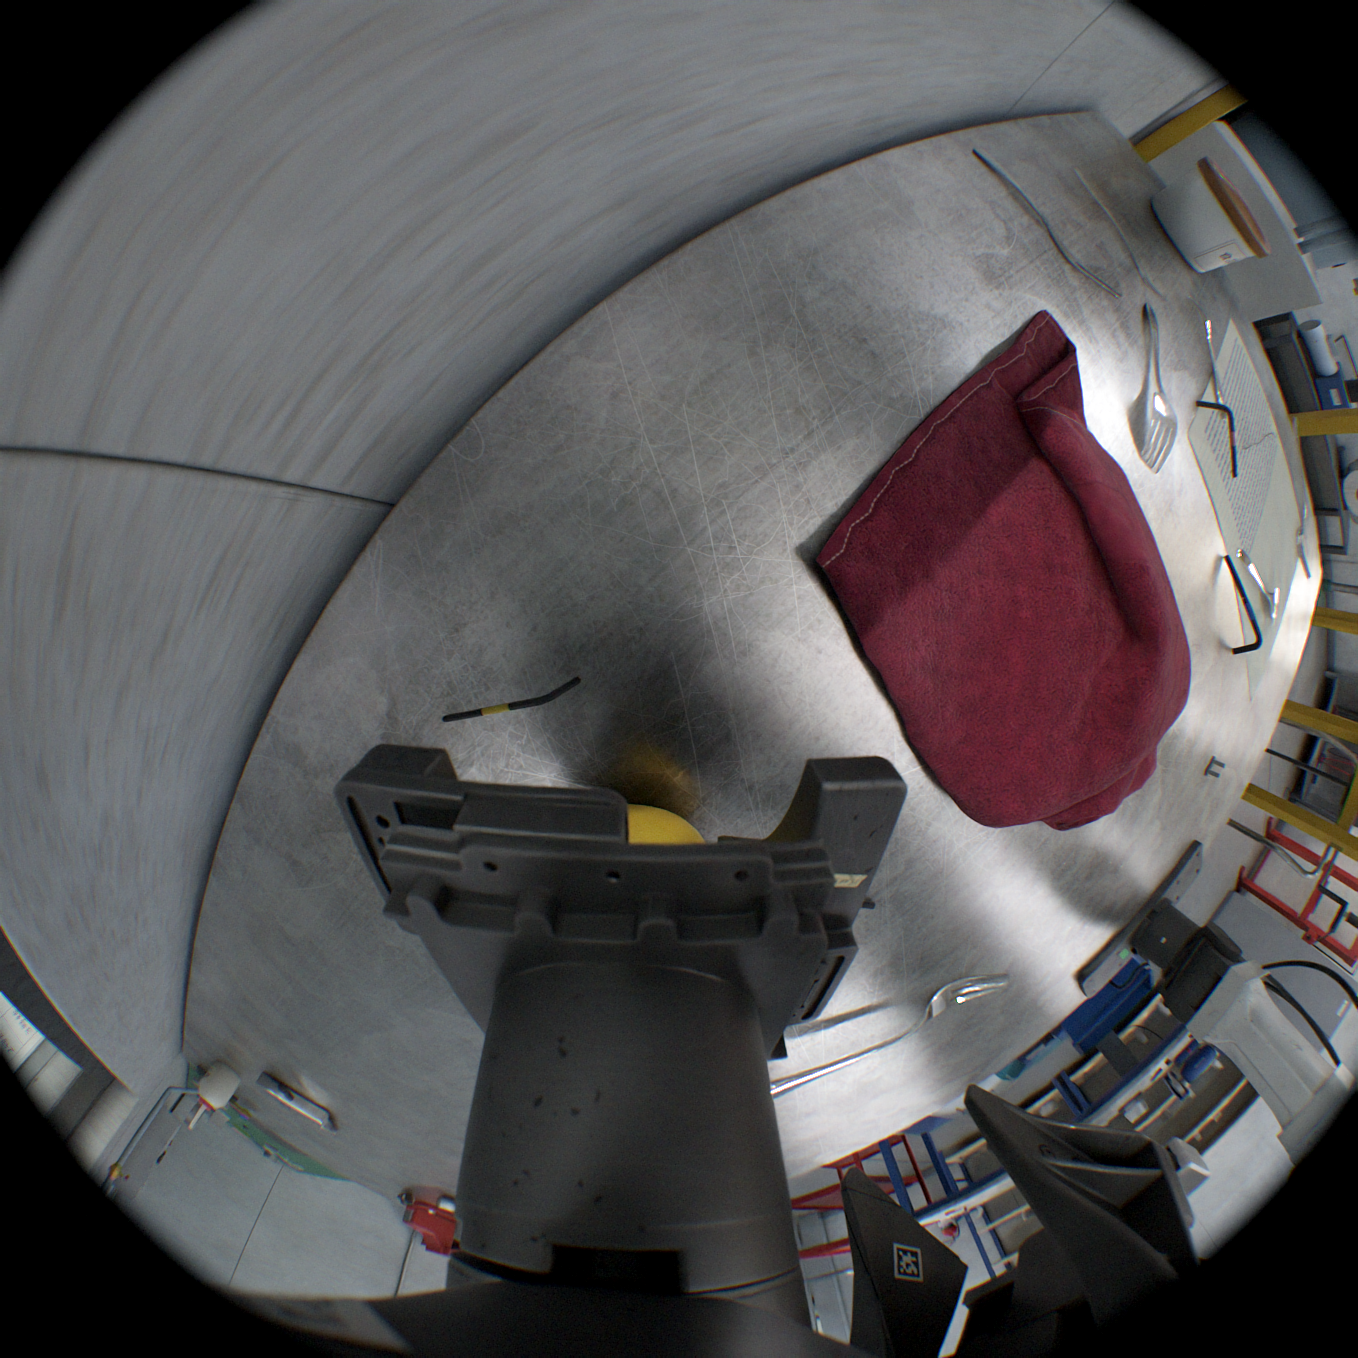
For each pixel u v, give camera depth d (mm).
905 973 244
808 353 173
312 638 184
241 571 120
